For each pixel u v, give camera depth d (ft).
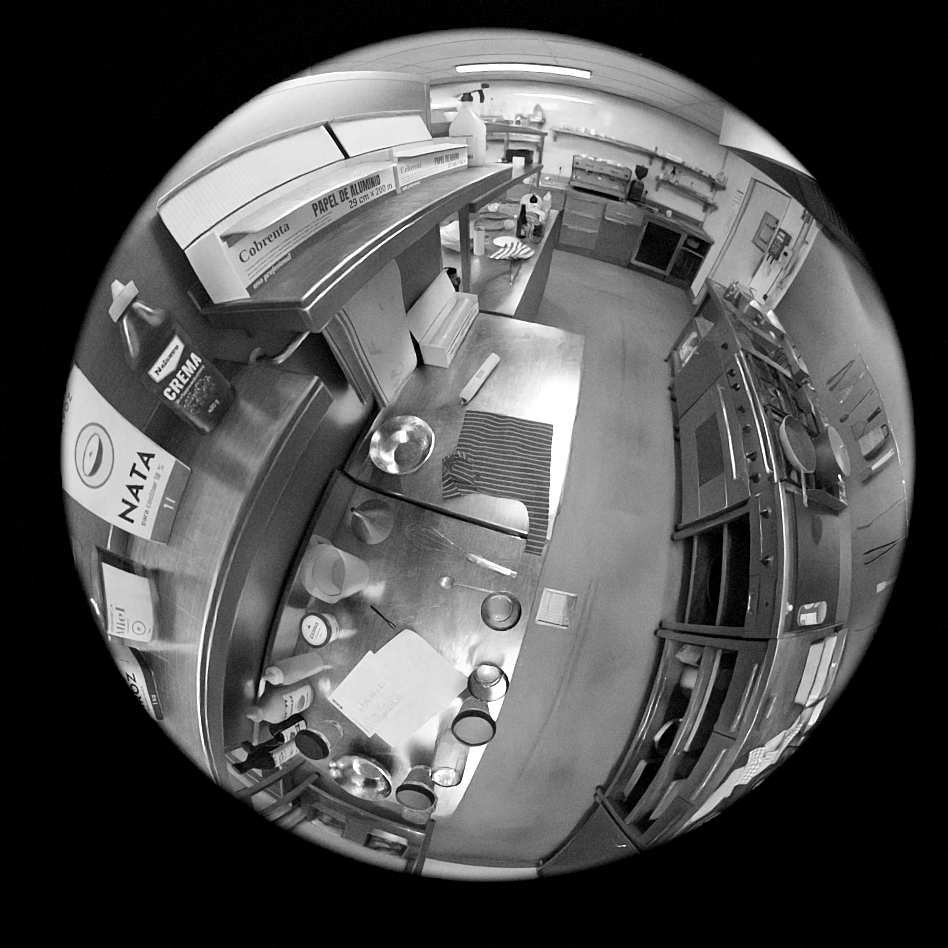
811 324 2.893
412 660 1.747
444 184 1.158
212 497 0.563
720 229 6.170
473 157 1.478
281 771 1.733
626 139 5.513
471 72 3.117
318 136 0.612
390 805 2.271
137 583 0.305
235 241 0.455
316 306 0.638
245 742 0.662
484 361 2.961
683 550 4.801
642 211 7.212
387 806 2.240
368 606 1.922
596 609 4.384
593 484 5.464
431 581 2.035
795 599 1.673
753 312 3.849
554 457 2.451
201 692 0.300
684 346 6.274
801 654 1.288
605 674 3.821
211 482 0.582
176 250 0.403
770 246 3.577
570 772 2.845
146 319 0.286
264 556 1.448
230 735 0.712
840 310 1.818
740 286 4.237
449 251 4.274
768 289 4.283
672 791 1.332
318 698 1.509
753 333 3.828
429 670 1.717
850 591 1.260
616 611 4.348
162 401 0.446
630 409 6.331
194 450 0.629
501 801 2.521
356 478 2.340
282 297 0.593
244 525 0.574
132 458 0.343
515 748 3.198
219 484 0.581
